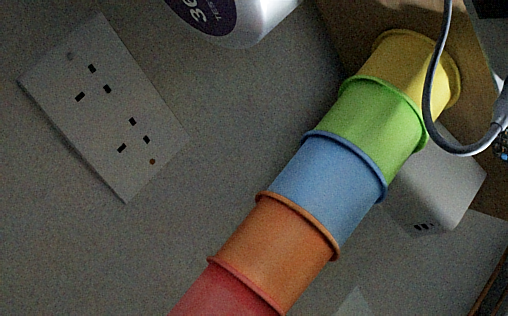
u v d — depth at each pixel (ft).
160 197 1.517
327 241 1.222
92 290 1.428
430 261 2.864
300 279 1.191
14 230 1.230
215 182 1.644
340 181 1.242
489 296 3.891
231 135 1.642
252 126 1.693
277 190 1.266
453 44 1.358
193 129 1.539
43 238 1.291
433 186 1.568
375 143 1.285
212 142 1.598
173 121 1.450
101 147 1.318
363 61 1.718
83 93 1.254
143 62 1.373
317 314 2.211
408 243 2.614
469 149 0.891
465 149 0.895
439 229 1.605
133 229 1.478
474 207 1.885
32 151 1.220
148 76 1.394
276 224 1.202
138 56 1.358
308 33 1.763
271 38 1.656
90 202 1.364
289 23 1.693
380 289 2.537
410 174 1.554
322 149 1.291
